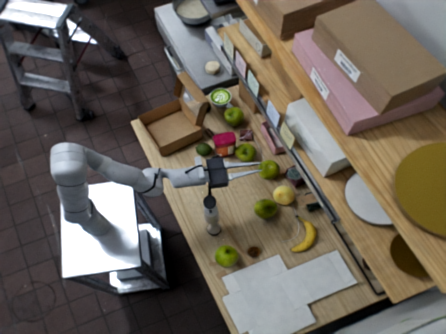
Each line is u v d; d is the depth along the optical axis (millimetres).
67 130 3058
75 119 3094
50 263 2652
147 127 2020
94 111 3120
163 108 1983
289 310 1647
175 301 2540
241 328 1623
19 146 3008
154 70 3270
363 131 1115
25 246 2700
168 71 3262
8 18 2527
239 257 1753
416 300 1546
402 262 1252
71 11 2542
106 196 1877
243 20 1625
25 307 2542
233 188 1883
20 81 2894
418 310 1235
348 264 1732
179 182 1409
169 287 2538
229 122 1960
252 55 1625
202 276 2601
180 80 1847
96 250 1775
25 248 2694
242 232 1798
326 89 1109
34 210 2802
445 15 1006
